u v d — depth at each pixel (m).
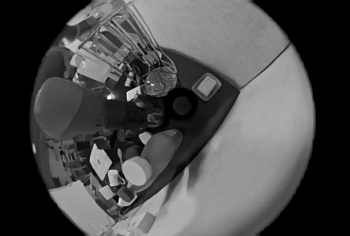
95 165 0.502
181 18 0.160
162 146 0.168
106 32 0.295
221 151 0.190
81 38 0.168
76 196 0.201
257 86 0.167
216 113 0.339
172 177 0.368
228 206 0.056
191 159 0.354
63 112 0.068
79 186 0.312
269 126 0.077
